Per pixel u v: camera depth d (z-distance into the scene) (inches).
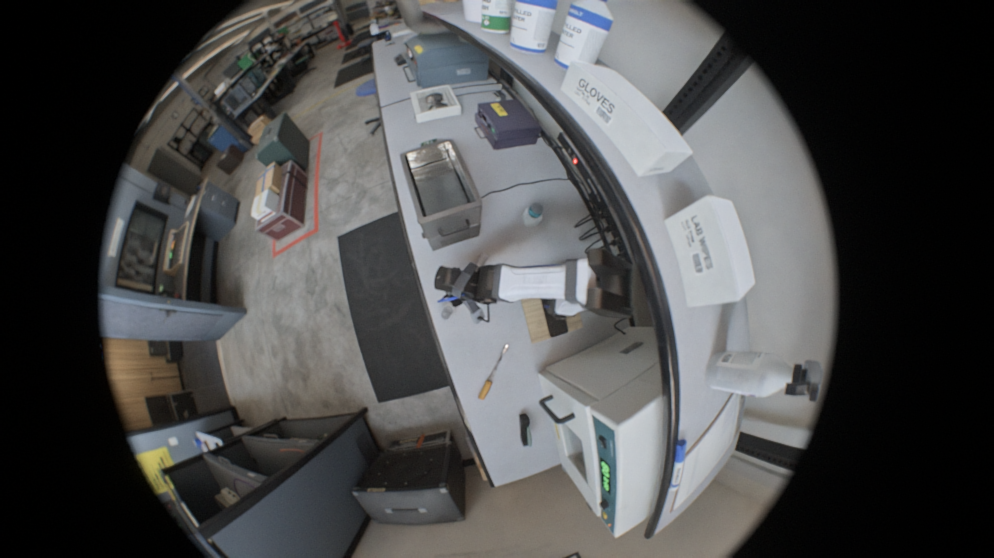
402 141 30.89
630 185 8.44
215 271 58.86
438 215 19.63
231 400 51.91
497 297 15.77
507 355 26.76
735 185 7.33
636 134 6.92
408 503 27.56
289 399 53.96
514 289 14.84
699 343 7.42
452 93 29.94
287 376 55.02
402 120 31.70
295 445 29.88
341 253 59.90
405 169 20.35
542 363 26.62
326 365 55.88
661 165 7.44
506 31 11.08
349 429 42.47
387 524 27.28
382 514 26.83
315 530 14.30
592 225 28.99
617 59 11.21
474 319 22.89
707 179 10.84
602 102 7.43
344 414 53.17
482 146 30.63
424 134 31.05
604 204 24.12
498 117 26.35
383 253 59.82
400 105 32.44
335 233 60.91
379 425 53.88
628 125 7.00
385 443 53.12
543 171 30.08
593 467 12.61
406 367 56.04
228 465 13.27
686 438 6.66
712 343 7.39
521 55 10.23
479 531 23.98
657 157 6.56
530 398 26.05
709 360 7.26
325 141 66.79
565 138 25.12
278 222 51.45
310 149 66.51
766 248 5.53
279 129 41.67
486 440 25.31
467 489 38.63
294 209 55.22
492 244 28.47
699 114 5.98
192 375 51.36
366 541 20.71
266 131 41.73
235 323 55.58
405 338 56.99
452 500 27.94
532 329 26.83
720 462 5.73
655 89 10.13
